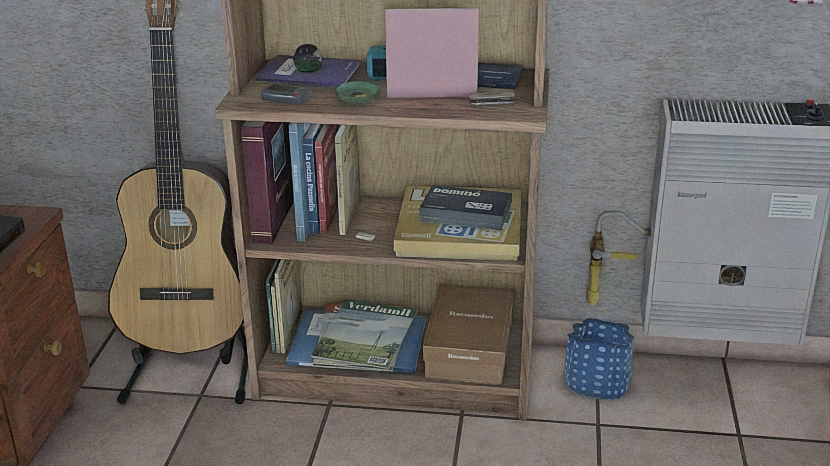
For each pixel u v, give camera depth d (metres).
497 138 2.637
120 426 2.645
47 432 2.477
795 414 2.656
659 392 2.739
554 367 2.838
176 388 2.778
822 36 2.433
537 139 2.282
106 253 2.981
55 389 2.511
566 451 2.543
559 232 2.763
